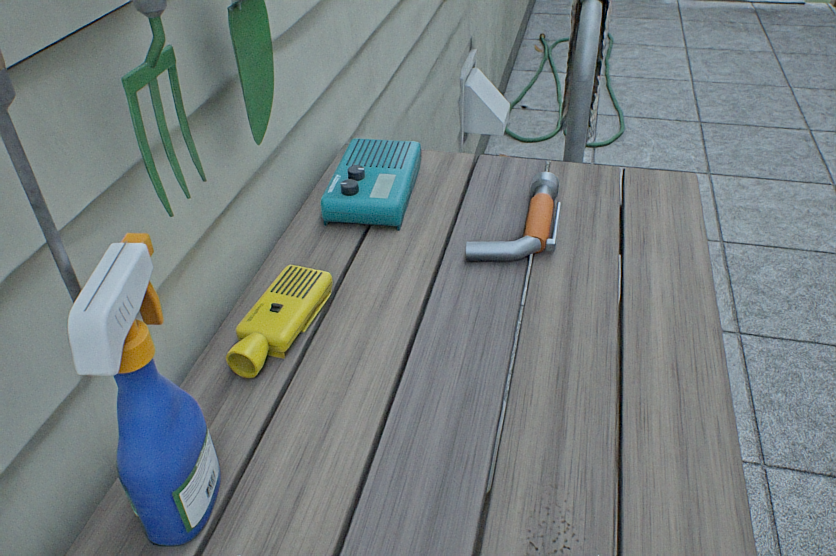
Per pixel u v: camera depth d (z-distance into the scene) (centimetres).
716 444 59.5
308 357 69.2
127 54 55.7
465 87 211.8
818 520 149.2
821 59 353.1
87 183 52.1
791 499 153.4
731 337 194.5
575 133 113.9
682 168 269.6
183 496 50.5
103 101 53.3
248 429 62.1
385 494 56.4
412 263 81.0
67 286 44.3
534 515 54.6
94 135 52.5
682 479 56.8
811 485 156.1
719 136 289.8
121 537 54.0
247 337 67.2
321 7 94.8
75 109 50.5
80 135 51.1
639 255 81.1
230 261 76.8
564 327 71.7
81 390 55.5
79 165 51.2
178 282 67.5
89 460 56.8
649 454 58.9
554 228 82.1
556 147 285.9
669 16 411.7
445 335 71.2
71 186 50.5
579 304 74.5
